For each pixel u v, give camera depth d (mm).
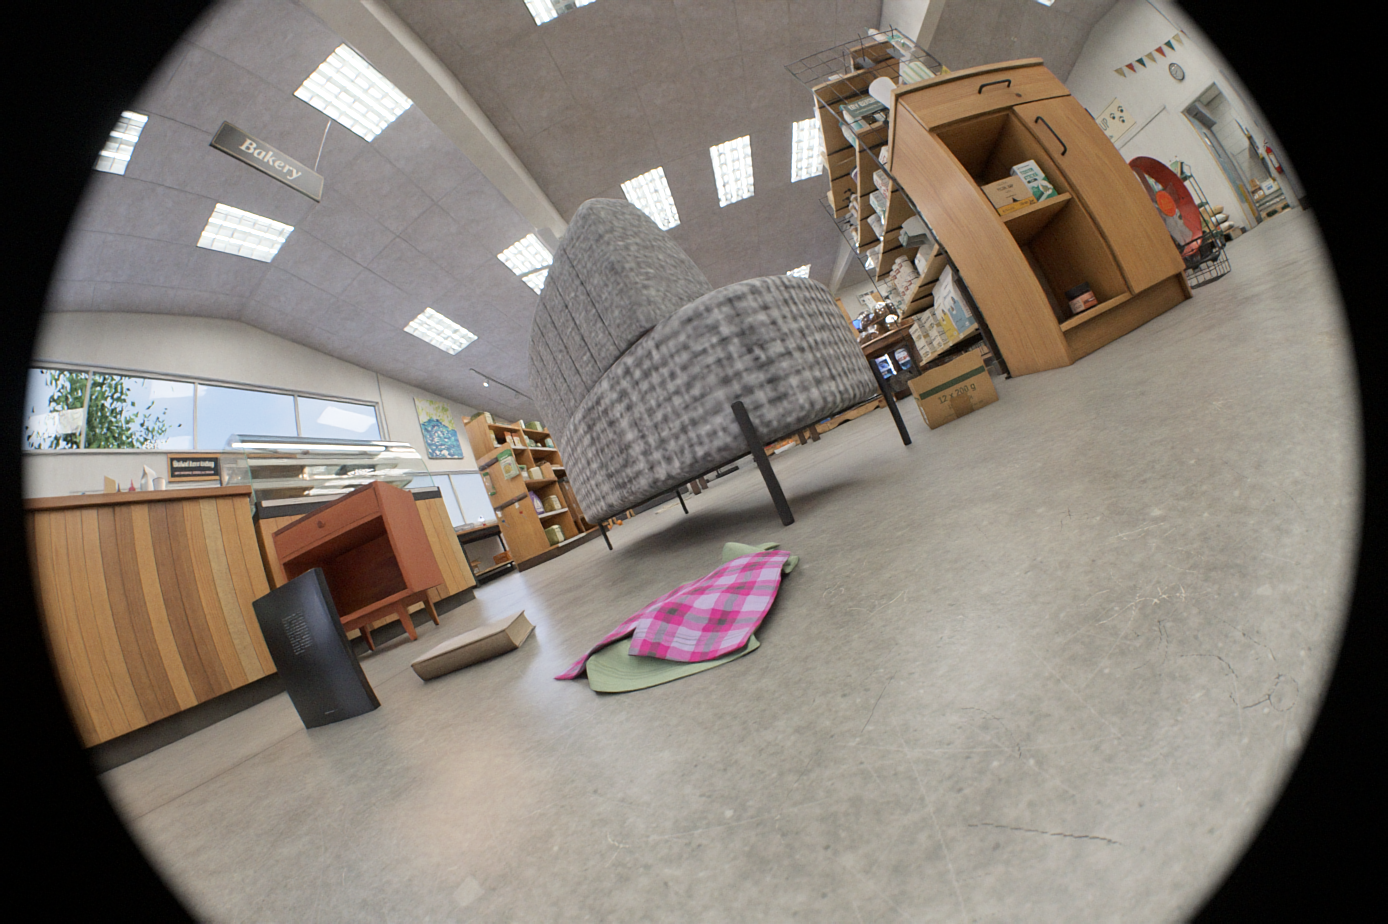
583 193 3824
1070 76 1896
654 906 69
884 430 1421
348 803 134
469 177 2867
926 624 171
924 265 1306
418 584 1180
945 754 89
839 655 188
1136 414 203
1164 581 72
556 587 1100
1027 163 558
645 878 83
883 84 664
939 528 280
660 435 706
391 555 1407
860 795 91
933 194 836
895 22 1849
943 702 113
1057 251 704
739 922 57
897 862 59
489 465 3771
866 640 189
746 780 123
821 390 614
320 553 1096
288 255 2167
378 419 4640
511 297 5005
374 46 776
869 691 146
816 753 123
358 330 3824
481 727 253
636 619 418
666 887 77
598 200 665
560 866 93
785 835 87
